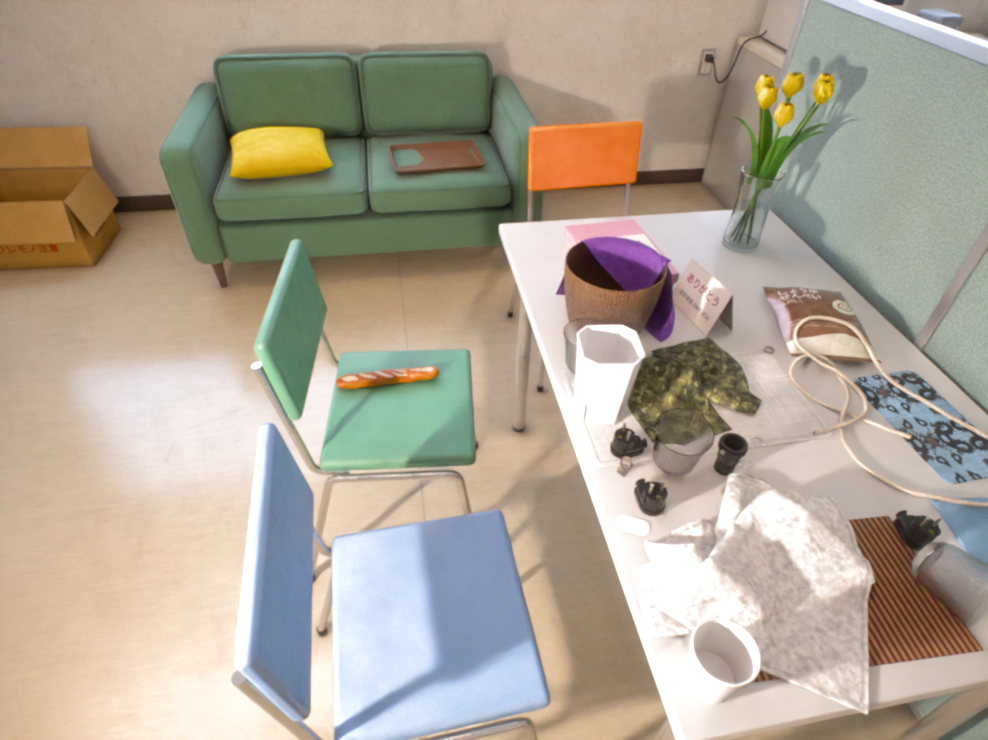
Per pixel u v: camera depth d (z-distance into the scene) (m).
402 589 1.092
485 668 0.995
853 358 1.163
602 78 2.941
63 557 1.585
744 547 0.831
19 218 2.397
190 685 1.364
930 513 0.923
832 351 1.167
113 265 2.600
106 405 1.992
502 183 2.371
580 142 1.943
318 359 2.194
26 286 2.467
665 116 3.127
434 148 2.543
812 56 1.454
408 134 2.644
